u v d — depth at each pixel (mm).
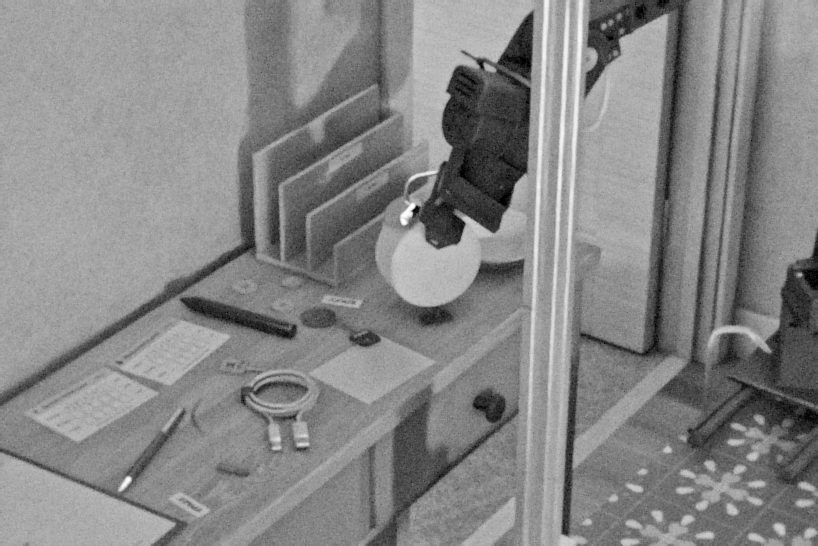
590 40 1855
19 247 1878
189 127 2042
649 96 3241
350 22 2231
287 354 1971
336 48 2223
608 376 3421
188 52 2005
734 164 3261
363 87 2292
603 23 1870
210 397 1903
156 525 1721
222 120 2085
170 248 2074
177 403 1893
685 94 3253
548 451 1636
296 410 1872
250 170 2153
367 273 2112
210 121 2068
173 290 2100
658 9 1921
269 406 1866
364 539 1945
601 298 3471
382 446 1908
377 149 2203
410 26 2311
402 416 1903
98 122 1921
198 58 2021
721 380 3412
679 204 3350
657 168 3295
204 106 2053
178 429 1855
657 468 1882
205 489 1773
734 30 3151
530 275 1568
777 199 3314
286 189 2077
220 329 2011
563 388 1623
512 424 3292
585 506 3096
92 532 1712
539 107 1495
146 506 1746
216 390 1913
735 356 3479
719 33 3156
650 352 3490
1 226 1849
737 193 3302
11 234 1864
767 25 3190
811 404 1931
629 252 3395
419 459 1979
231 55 2066
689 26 3196
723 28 3161
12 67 1800
